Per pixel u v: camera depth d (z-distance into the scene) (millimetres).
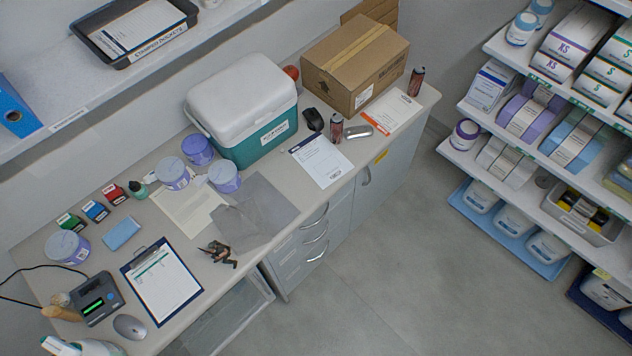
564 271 2022
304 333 1889
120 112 1164
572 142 1377
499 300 1954
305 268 1763
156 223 1229
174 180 1224
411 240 2116
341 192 1407
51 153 1083
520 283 1994
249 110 1131
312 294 1980
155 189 1289
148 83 1170
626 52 1016
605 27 1137
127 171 1325
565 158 1392
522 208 1711
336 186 1288
